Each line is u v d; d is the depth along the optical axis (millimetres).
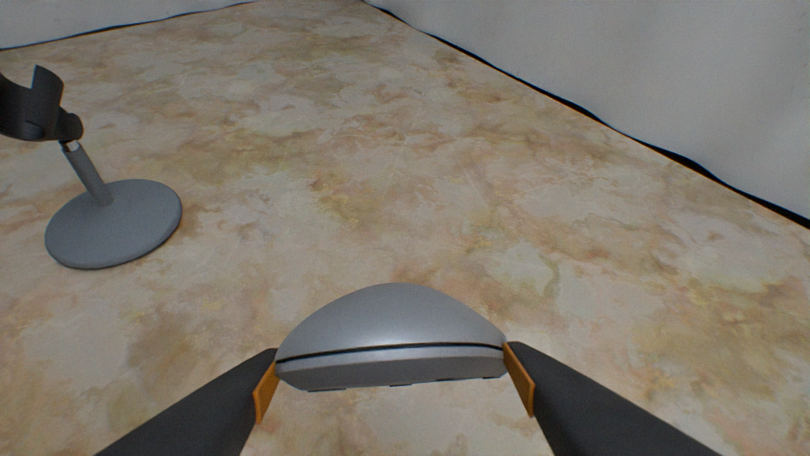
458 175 503
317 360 93
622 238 439
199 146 526
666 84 512
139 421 298
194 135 543
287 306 368
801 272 414
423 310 100
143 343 339
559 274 403
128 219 406
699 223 458
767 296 392
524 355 114
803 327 370
